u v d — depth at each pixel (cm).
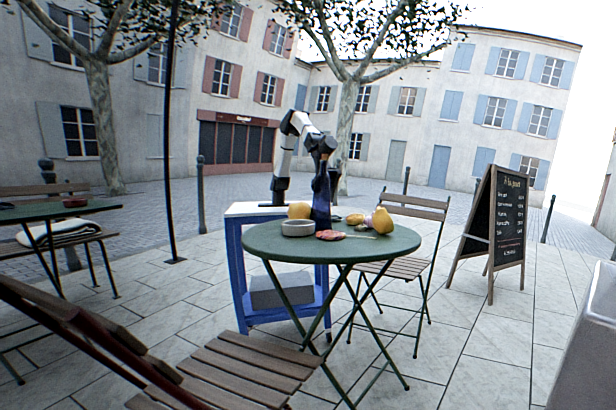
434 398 127.6
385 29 450.6
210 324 116.8
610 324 61.8
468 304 228.0
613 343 62.4
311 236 73.7
